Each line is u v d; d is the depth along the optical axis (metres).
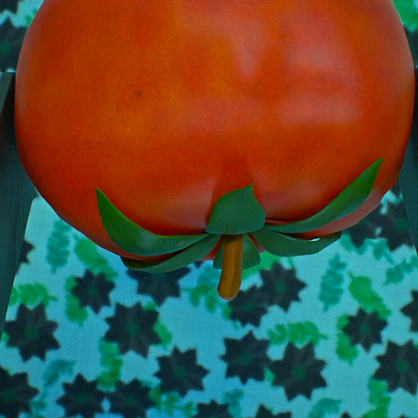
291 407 0.458
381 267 0.443
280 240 0.123
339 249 0.443
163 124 0.100
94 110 0.103
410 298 0.445
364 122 0.103
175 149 0.100
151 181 0.103
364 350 0.450
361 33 0.103
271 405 0.458
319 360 0.453
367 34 0.104
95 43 0.103
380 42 0.105
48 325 0.460
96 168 0.105
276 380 0.456
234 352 0.455
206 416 0.462
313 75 0.099
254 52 0.097
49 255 0.455
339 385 0.454
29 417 0.469
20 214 0.127
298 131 0.100
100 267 0.454
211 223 0.105
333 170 0.105
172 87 0.099
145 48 0.100
